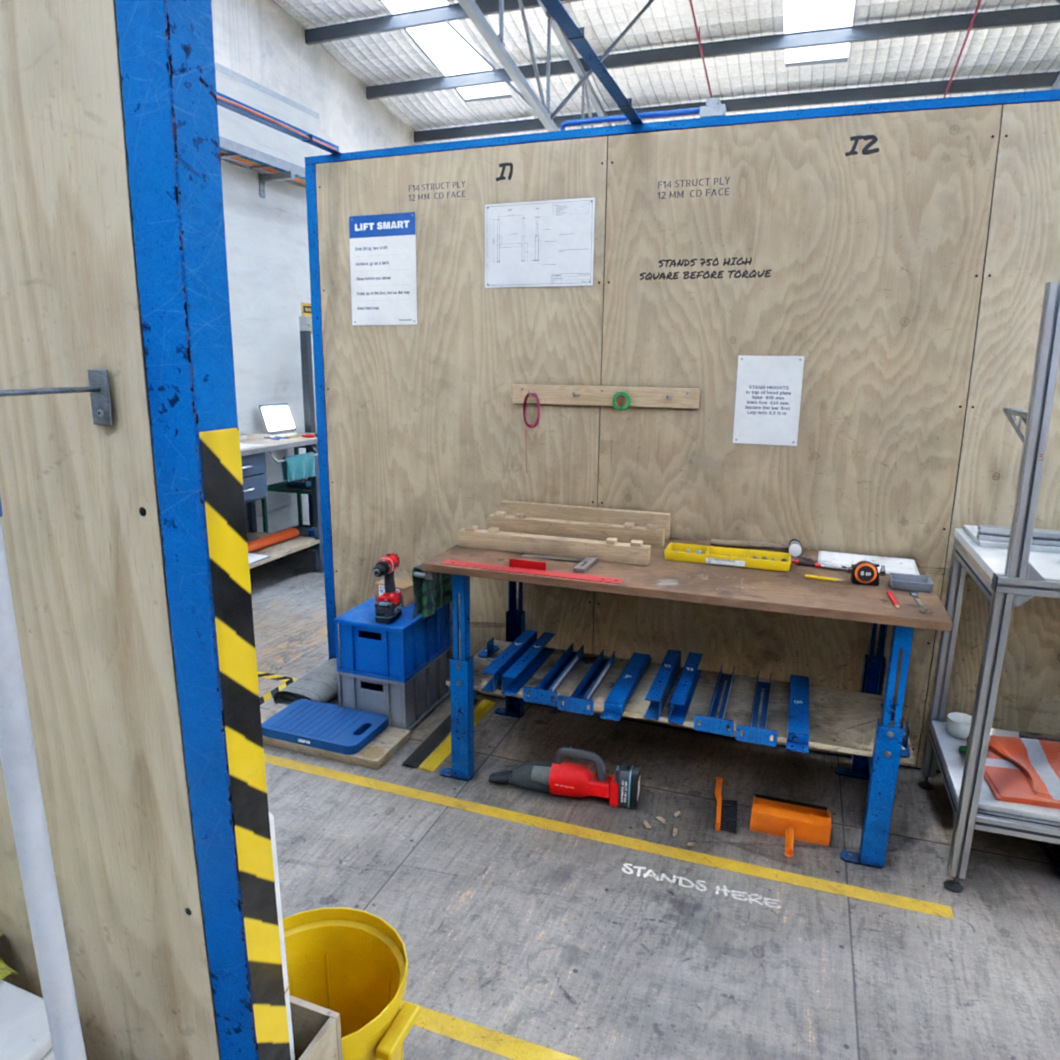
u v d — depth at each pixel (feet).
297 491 16.576
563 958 5.850
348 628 9.335
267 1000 2.419
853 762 8.430
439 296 9.458
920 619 6.178
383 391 10.013
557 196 8.692
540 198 8.765
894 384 7.870
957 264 7.444
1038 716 8.026
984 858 7.040
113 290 1.948
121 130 1.837
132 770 2.311
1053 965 5.742
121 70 1.798
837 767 8.637
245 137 15.808
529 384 9.282
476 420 9.629
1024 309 7.321
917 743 8.533
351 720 9.236
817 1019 5.288
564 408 9.189
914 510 8.051
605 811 7.801
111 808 2.387
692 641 9.226
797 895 6.560
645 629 9.409
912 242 7.543
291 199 17.399
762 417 8.396
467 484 9.860
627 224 8.484
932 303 7.593
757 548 8.393
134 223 1.876
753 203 7.985
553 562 7.827
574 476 9.323
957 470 7.826
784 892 6.599
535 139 8.641
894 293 7.695
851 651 8.585
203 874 2.290
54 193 1.953
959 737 7.619
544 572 7.435
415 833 7.404
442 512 10.075
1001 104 7.051
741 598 6.693
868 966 5.764
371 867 6.892
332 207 9.722
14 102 1.940
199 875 2.298
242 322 16.256
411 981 5.611
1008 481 7.679
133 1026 2.603
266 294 16.898
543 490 9.505
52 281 2.017
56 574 2.249
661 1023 5.262
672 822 7.618
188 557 2.040
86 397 2.058
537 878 6.772
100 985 2.621
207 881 2.291
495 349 9.343
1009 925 6.175
